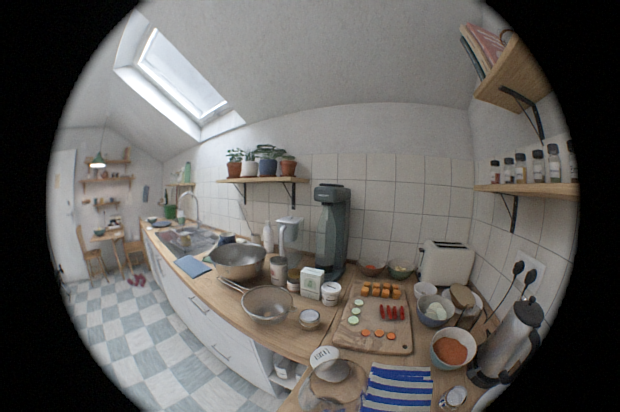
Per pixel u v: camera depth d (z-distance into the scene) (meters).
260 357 0.393
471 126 0.484
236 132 1.121
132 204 1.550
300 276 0.531
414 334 0.301
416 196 0.669
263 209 1.046
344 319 0.396
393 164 0.701
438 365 0.145
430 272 0.506
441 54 0.301
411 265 0.644
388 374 0.193
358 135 0.761
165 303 1.082
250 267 0.546
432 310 0.339
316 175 0.871
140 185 1.681
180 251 0.769
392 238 0.733
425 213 0.655
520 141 0.167
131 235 1.516
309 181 0.891
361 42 0.403
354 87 0.644
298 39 0.435
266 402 0.433
